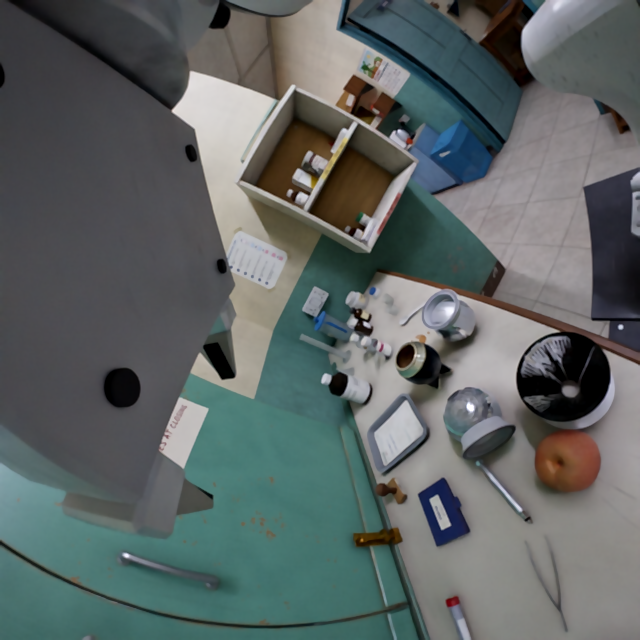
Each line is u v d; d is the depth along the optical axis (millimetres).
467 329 369
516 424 242
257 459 379
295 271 1036
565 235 783
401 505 349
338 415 724
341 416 727
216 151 787
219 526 227
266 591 167
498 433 253
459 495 263
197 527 209
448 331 387
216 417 422
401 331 660
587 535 86
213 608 123
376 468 449
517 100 1217
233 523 241
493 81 1151
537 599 81
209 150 780
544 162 957
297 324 1132
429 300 431
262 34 1109
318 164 784
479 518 212
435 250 1072
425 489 315
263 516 275
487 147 1507
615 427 116
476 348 378
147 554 142
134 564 123
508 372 292
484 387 326
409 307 672
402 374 406
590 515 96
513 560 135
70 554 87
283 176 867
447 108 1357
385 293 875
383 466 449
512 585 114
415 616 165
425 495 307
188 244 51
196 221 57
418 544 264
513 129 1301
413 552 260
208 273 64
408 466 393
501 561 146
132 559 115
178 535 185
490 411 243
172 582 129
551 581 84
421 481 344
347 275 1072
